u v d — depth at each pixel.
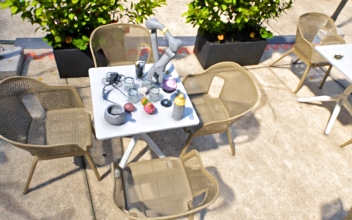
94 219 1.900
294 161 2.523
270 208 2.146
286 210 2.153
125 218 1.934
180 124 1.686
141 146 2.407
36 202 1.928
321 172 2.473
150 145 2.178
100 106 1.702
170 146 2.451
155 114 1.718
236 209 2.101
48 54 3.166
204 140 2.556
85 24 2.570
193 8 2.871
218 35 3.351
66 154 1.745
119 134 1.564
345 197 2.315
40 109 2.552
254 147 2.579
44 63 3.040
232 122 1.965
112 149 2.342
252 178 2.325
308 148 2.664
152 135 2.514
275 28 4.490
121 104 1.740
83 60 2.790
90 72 1.925
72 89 1.951
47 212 1.889
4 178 2.022
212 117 2.174
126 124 1.625
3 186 1.978
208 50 3.152
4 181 2.005
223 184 2.244
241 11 2.938
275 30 4.437
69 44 2.781
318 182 2.389
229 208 2.099
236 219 2.043
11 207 1.880
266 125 2.816
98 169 2.185
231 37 3.364
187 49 3.660
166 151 2.405
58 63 2.740
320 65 3.026
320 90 3.397
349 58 2.593
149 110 1.644
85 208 1.946
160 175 1.731
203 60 3.331
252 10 2.822
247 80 2.062
